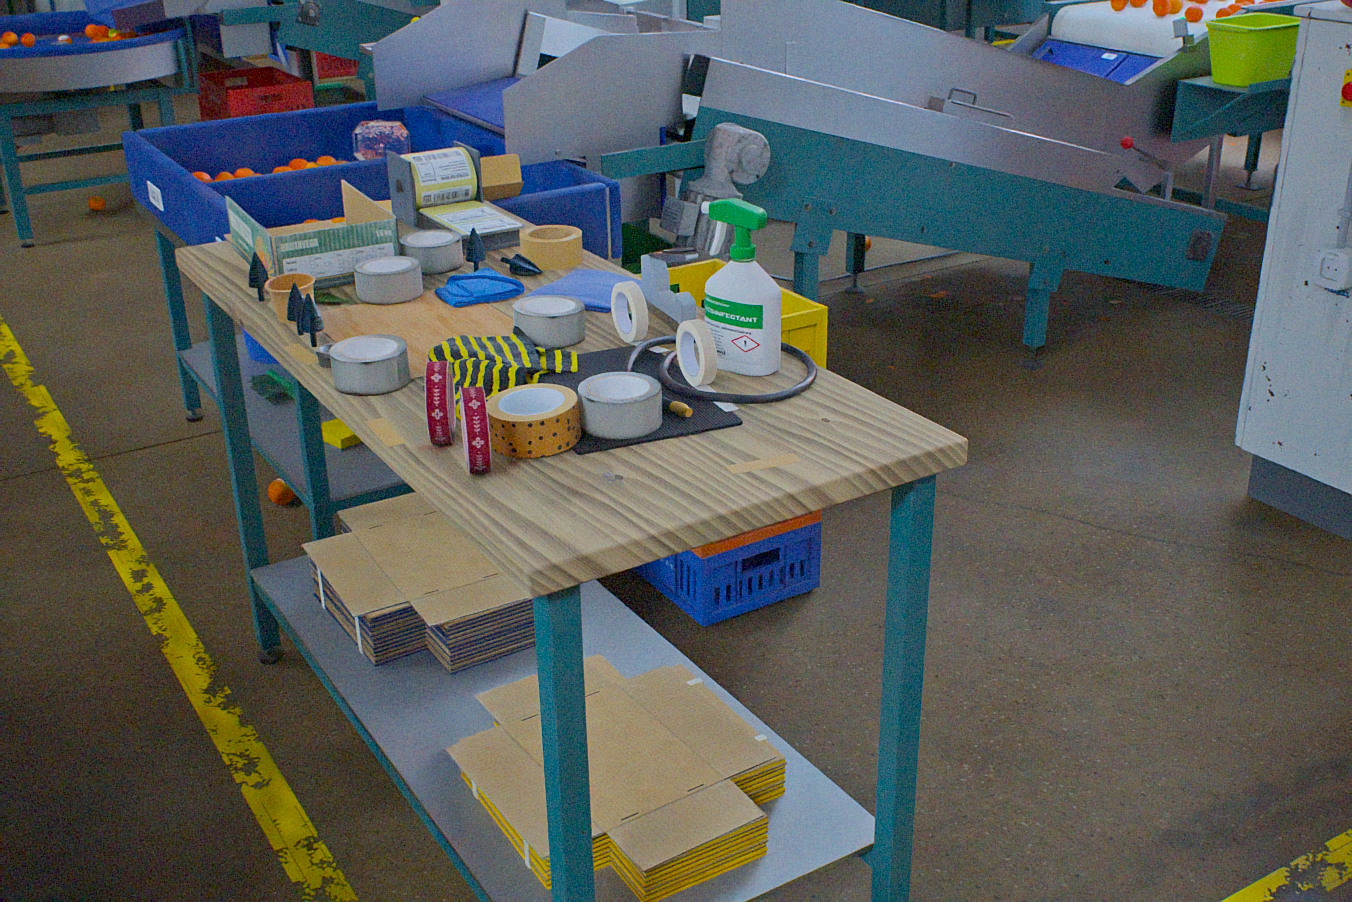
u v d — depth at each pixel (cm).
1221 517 341.6
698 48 338.4
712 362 188.7
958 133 381.3
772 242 554.1
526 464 172.6
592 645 253.6
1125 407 402.6
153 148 354.5
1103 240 425.7
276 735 268.2
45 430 399.6
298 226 268.2
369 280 225.6
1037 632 296.6
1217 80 416.7
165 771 258.8
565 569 151.4
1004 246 404.9
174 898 228.9
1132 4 492.6
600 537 155.5
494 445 175.7
